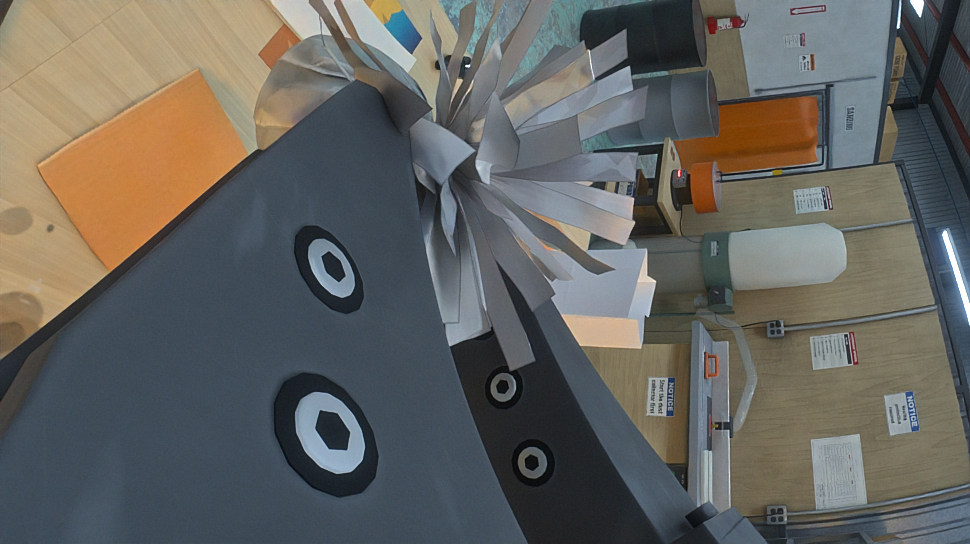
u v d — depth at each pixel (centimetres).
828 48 576.9
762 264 245.2
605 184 289.5
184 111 18.6
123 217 13.1
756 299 271.5
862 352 234.4
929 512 162.2
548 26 267.8
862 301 259.0
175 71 18.5
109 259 11.6
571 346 8.0
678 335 258.8
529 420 5.7
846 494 173.8
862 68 601.3
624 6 327.6
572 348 8.0
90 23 11.8
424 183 6.2
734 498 180.1
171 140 17.4
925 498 163.2
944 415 195.8
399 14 47.8
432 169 6.1
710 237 260.8
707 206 290.7
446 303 5.6
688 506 6.4
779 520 164.9
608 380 188.1
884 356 230.0
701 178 290.9
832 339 243.9
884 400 210.2
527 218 9.0
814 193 327.1
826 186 330.0
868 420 203.3
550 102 7.3
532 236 7.1
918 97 1146.8
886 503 164.3
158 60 17.0
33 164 8.3
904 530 157.8
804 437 202.1
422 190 7.3
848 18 544.6
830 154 715.8
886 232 292.9
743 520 6.2
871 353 232.9
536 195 9.2
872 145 716.0
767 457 196.1
